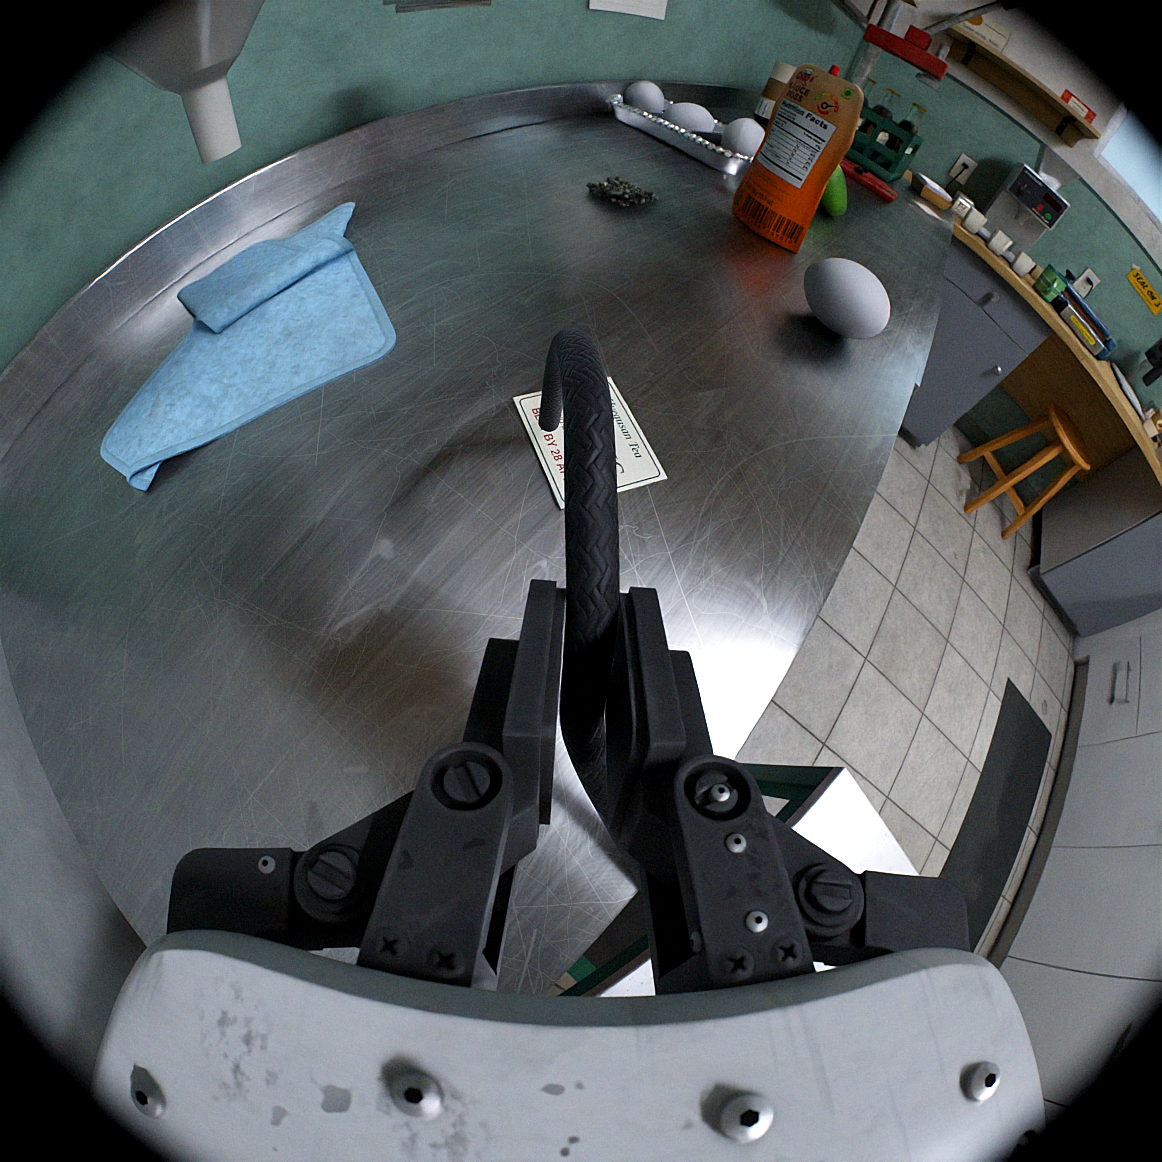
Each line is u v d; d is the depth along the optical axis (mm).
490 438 230
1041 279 733
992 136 638
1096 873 642
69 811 121
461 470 221
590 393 85
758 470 247
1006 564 1435
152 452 188
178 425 198
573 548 83
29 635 145
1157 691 761
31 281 124
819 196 295
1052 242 767
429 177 339
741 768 57
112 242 177
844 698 1134
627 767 63
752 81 630
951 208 846
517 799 57
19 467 176
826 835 314
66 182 94
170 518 189
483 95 344
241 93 166
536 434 231
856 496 253
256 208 273
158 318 240
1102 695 1057
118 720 148
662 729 60
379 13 177
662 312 286
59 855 130
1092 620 1207
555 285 283
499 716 69
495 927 54
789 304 319
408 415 229
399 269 274
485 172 350
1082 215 583
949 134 758
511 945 150
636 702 65
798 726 1091
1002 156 672
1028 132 513
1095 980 358
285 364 230
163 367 220
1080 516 1212
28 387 171
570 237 311
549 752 61
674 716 62
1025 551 1493
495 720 68
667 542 222
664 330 279
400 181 332
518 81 363
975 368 1087
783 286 329
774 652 210
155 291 244
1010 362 969
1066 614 1370
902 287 392
